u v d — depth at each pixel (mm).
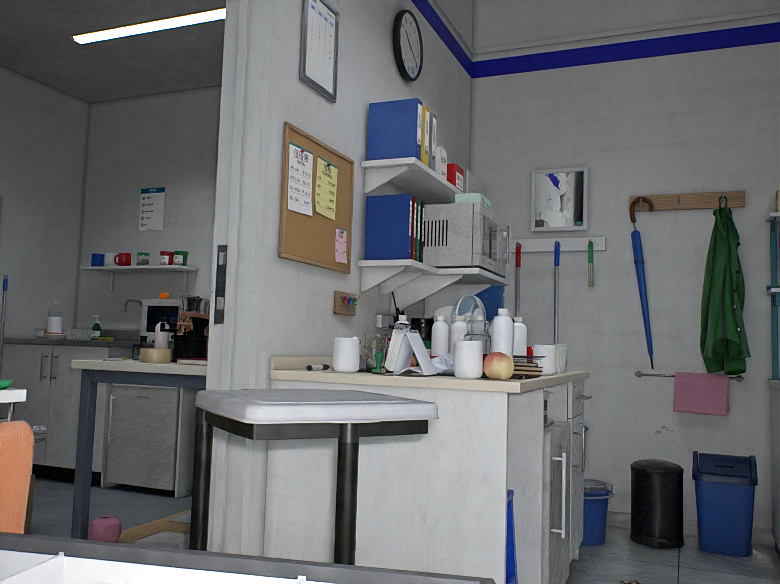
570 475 2741
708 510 3213
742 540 3158
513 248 3923
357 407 1072
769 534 3346
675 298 3597
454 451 1885
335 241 2492
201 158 4821
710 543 3207
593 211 3791
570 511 2730
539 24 3994
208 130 4819
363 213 2734
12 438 975
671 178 3654
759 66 3541
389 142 2705
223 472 1986
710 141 3598
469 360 1898
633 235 3642
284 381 2101
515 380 1925
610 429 3662
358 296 2690
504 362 1883
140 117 5060
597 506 3270
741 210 3516
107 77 4722
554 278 3839
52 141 4950
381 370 2052
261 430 1024
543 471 2304
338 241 2513
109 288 5022
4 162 4601
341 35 2563
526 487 2298
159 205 4920
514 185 3969
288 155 2191
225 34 2131
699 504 3237
